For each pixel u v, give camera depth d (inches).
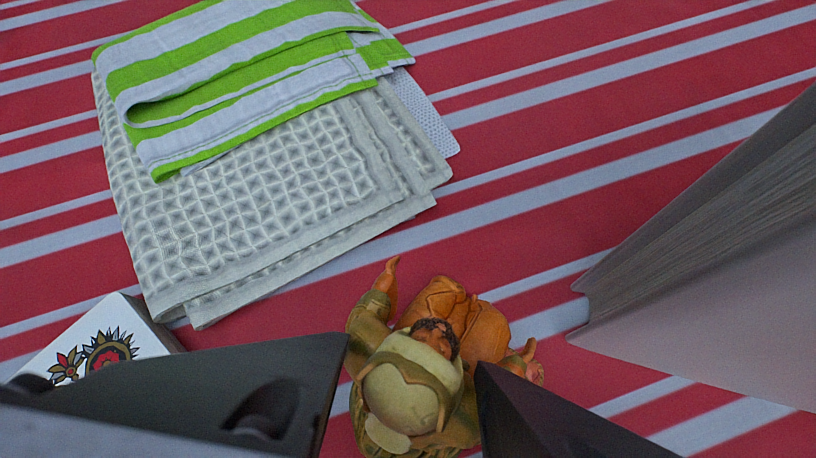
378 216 7.45
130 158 7.57
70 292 7.49
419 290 7.29
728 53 9.26
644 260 5.21
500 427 3.32
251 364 2.82
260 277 7.12
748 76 8.98
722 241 3.88
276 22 8.69
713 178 3.68
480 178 8.17
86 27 10.28
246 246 7.13
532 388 3.71
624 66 9.21
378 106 8.30
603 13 9.90
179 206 7.27
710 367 5.61
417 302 6.34
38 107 9.28
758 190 3.44
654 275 4.99
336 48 8.39
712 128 8.47
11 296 7.49
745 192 3.57
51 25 10.36
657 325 4.76
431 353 3.21
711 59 9.21
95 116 9.13
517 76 9.19
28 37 10.21
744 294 3.46
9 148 8.85
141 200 7.23
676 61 9.22
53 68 9.76
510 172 8.20
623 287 5.79
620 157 8.26
